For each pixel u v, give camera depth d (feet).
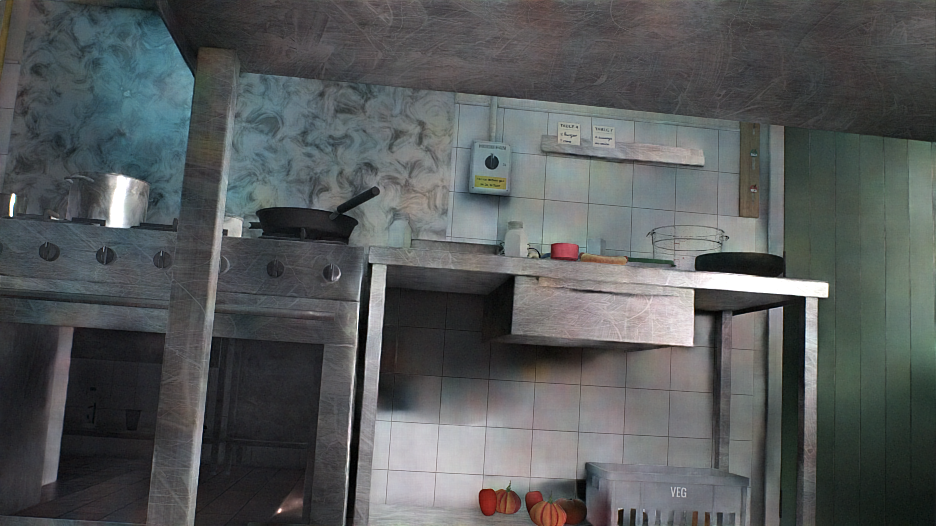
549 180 9.493
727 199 9.703
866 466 9.503
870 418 9.584
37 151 8.888
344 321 6.509
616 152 9.548
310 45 2.646
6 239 6.349
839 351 9.648
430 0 2.287
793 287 7.387
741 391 9.420
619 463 8.583
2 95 8.939
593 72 2.725
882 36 2.315
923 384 9.712
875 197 9.954
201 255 2.605
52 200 8.839
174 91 9.137
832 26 2.278
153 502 2.494
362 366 8.991
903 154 10.072
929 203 10.026
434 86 2.945
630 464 8.573
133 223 7.996
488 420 9.064
